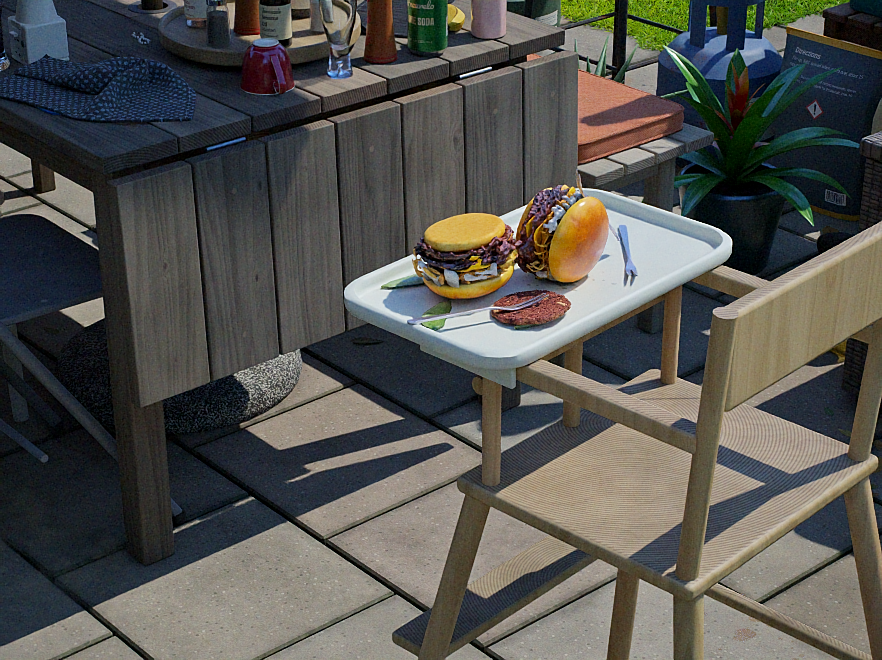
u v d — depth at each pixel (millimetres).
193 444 3394
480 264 2110
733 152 3947
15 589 2976
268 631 2875
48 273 2972
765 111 4055
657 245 2299
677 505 2103
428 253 2125
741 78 3948
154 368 2780
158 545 3033
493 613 2370
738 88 3935
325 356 3706
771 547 3084
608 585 2985
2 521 3160
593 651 2827
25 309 2854
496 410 2098
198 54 2970
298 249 2894
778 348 1917
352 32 3043
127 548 3061
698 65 4424
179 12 3161
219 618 2906
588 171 3389
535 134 3164
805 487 2138
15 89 2884
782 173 3995
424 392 3570
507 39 3129
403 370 3652
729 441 2233
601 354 3710
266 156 2802
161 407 2937
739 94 3916
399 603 2941
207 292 2802
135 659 2812
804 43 4290
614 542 2035
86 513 3182
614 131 3452
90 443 3396
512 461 2192
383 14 2985
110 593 2968
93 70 2854
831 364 3668
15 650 2832
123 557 3061
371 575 3028
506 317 2095
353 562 3059
